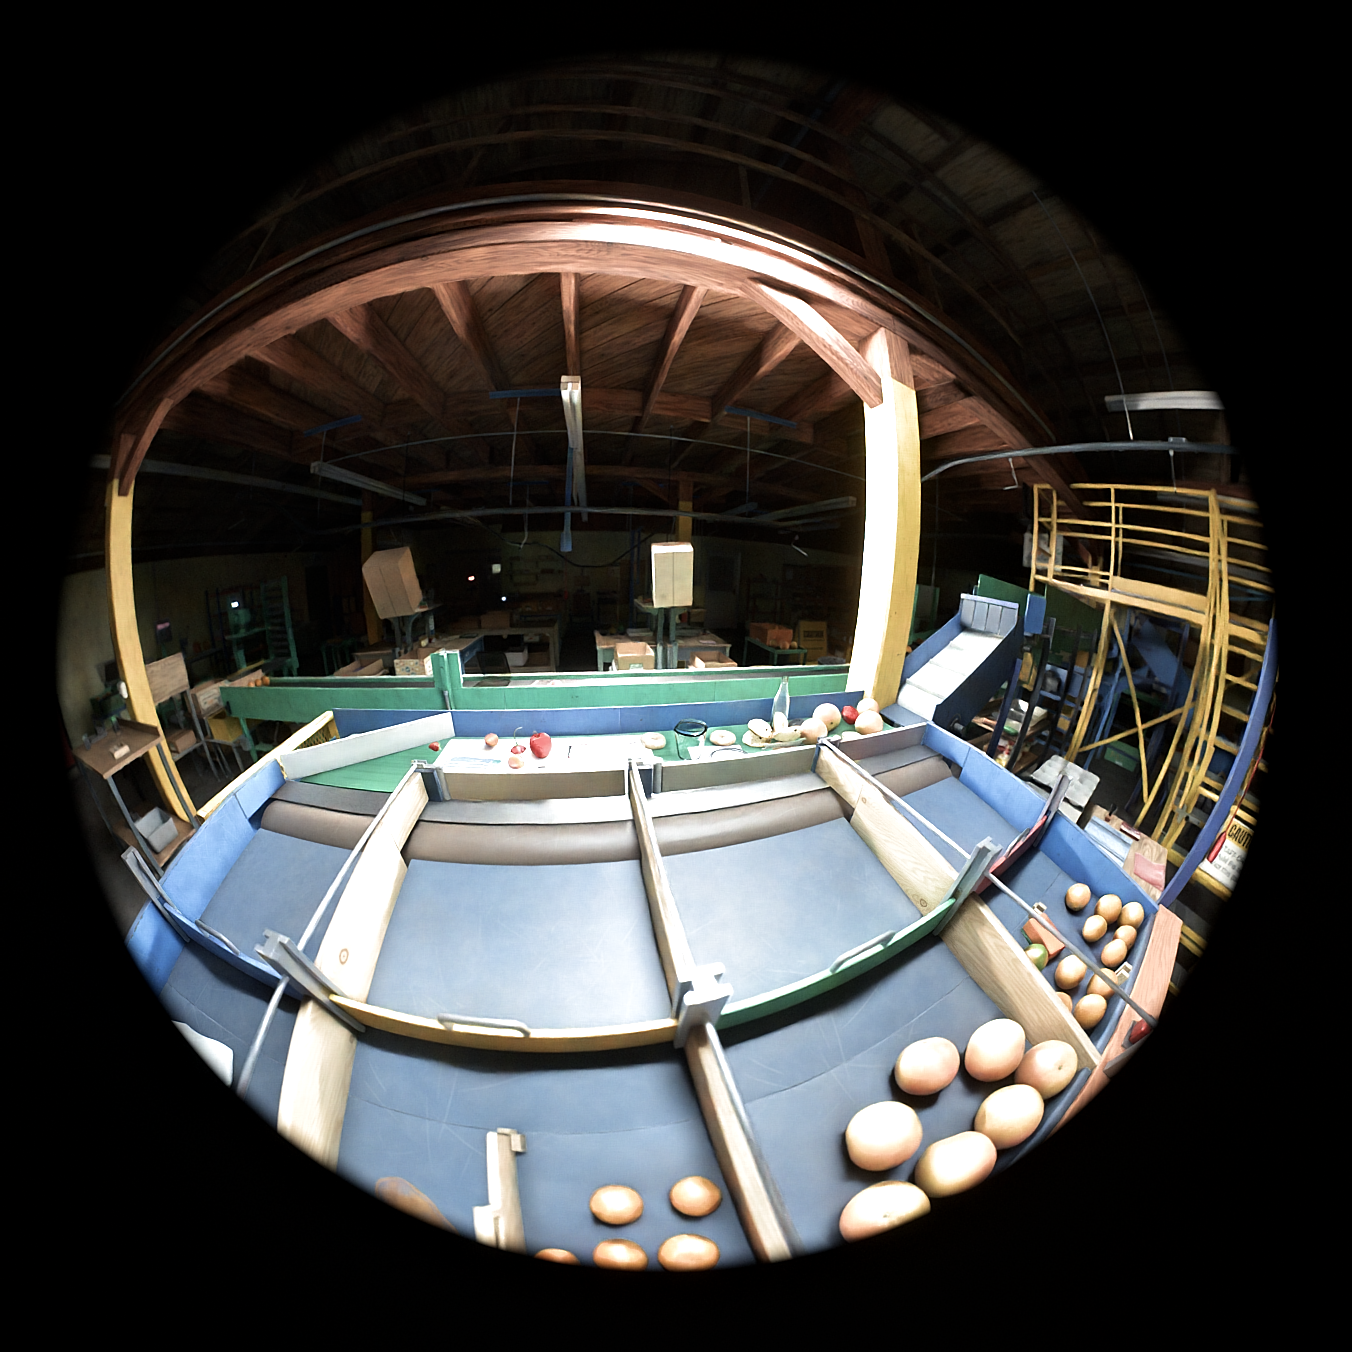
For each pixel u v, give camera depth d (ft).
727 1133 0.447
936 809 2.565
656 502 26.009
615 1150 0.462
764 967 1.445
